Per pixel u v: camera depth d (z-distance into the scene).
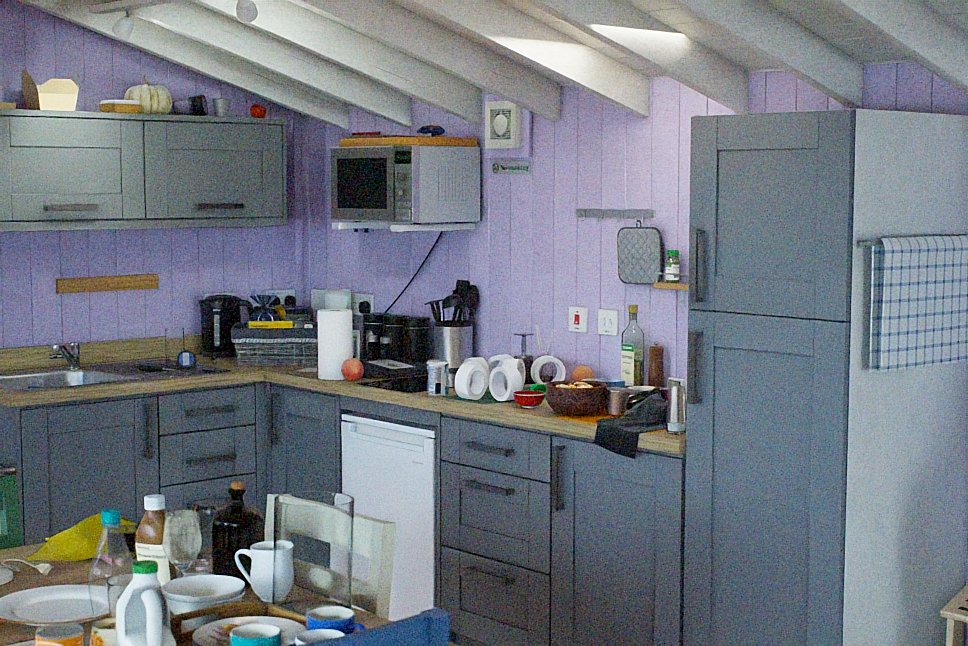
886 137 3.641
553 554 4.389
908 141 3.707
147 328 5.797
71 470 4.983
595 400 4.348
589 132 4.995
